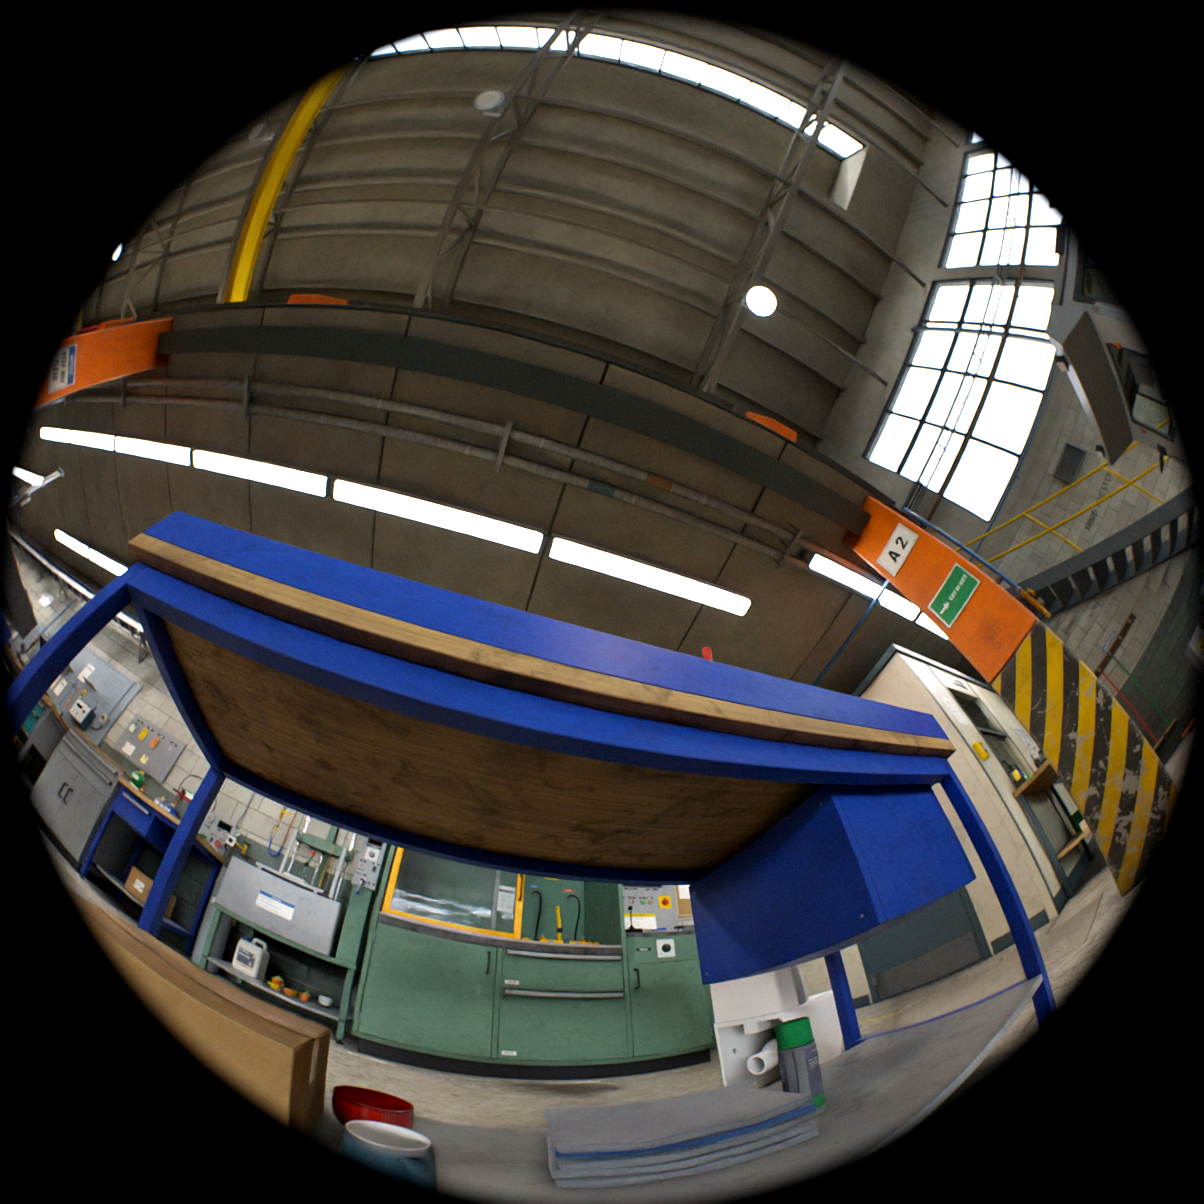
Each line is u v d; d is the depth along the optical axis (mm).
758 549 2434
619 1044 1247
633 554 2583
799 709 647
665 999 1533
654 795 678
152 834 1097
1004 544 3708
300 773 659
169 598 351
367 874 1712
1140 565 1463
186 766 1899
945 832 596
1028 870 980
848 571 2554
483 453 2043
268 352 1500
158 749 1793
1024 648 1089
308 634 439
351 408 1922
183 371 1454
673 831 775
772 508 2417
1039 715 937
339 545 2428
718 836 812
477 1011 1235
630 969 1669
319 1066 173
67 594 1803
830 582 2600
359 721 551
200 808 531
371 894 1633
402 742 578
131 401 1307
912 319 5448
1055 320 770
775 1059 633
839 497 2225
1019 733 2398
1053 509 2850
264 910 1201
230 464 1853
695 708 558
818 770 571
